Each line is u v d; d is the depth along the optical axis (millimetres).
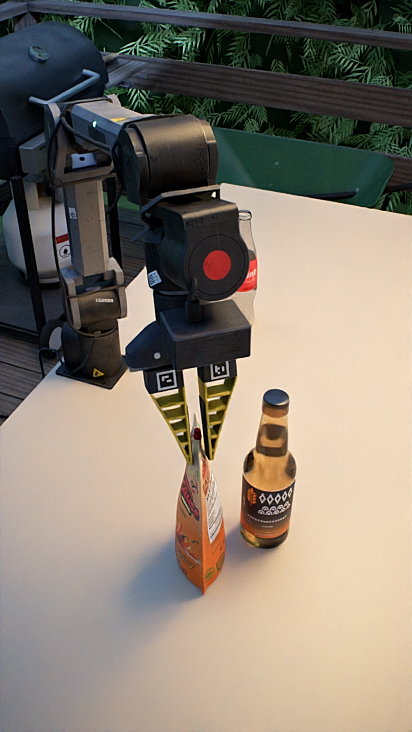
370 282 1304
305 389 1062
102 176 870
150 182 560
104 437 979
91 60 2388
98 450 959
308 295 1268
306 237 1441
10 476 920
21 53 2163
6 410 2329
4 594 780
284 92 2761
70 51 2316
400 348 1144
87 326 1012
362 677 705
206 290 546
